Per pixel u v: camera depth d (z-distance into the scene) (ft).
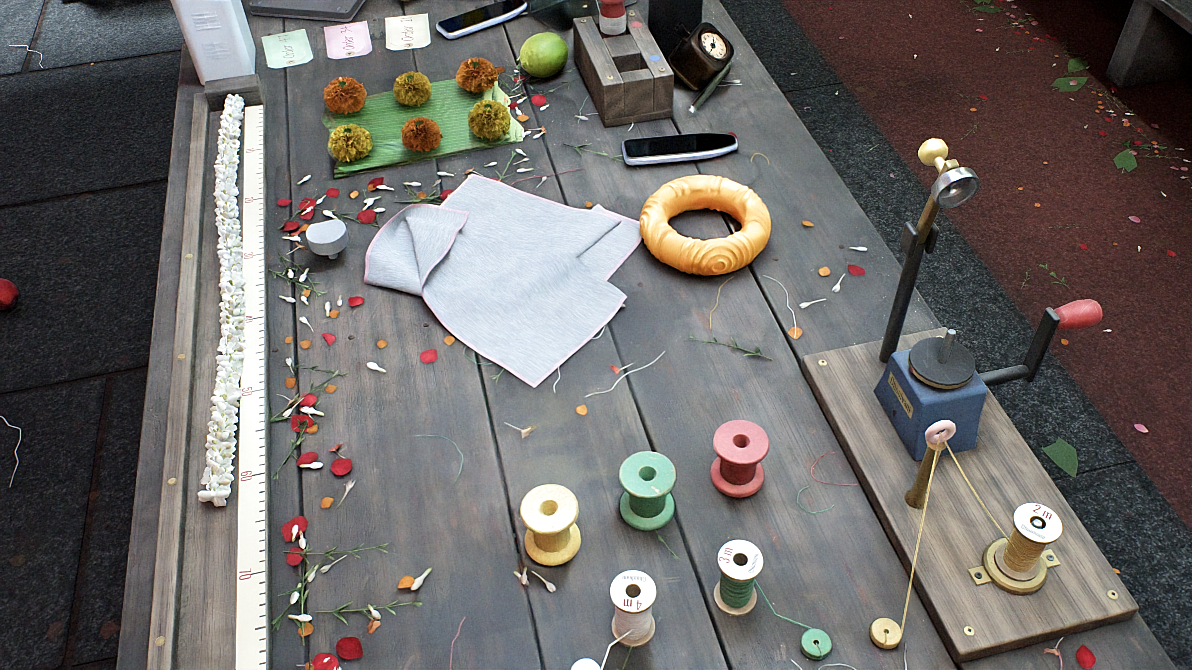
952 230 7.117
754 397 3.026
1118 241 6.998
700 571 2.614
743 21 9.288
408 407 3.034
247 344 3.182
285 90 4.337
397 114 4.137
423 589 2.597
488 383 3.094
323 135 4.066
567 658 2.451
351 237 3.606
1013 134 7.929
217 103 4.109
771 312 3.285
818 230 3.563
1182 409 5.930
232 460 2.859
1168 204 7.267
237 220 3.591
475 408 3.024
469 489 2.815
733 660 2.438
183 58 4.531
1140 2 7.920
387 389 3.087
